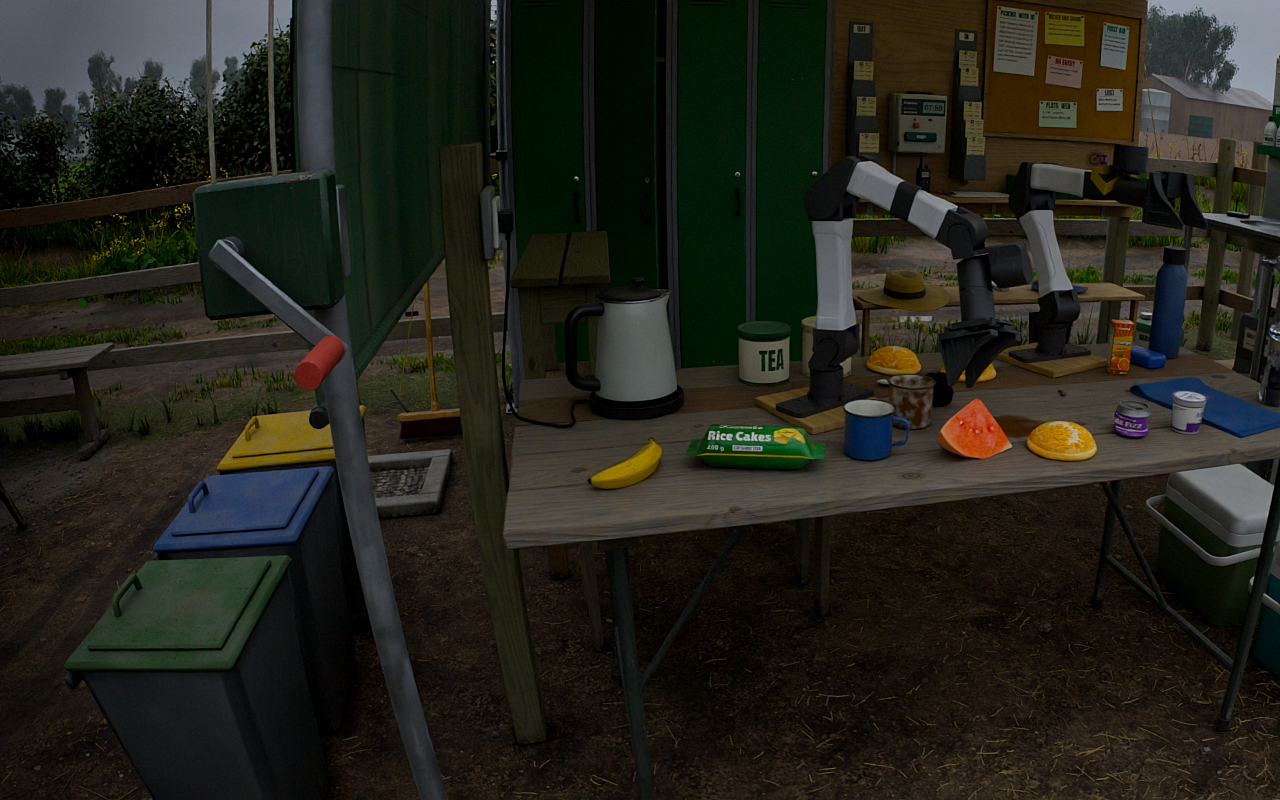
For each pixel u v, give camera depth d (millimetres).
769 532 2822
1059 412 1731
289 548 1553
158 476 2895
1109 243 4445
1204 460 1547
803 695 2042
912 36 3692
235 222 750
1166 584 2581
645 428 1568
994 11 3755
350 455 909
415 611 2252
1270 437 1640
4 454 2944
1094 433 1627
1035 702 2044
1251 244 3947
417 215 1690
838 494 1340
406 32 1475
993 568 2653
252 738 1216
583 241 2656
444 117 2043
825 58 3260
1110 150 4184
